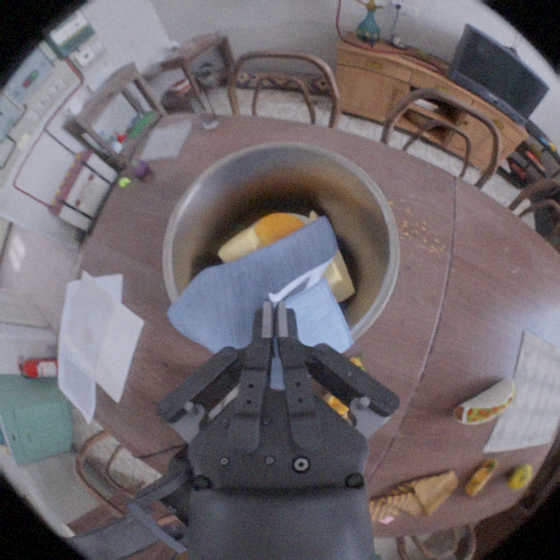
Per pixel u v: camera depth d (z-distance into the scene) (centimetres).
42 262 147.1
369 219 28.4
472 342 32.2
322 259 28.1
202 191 29.7
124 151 124.9
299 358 12.0
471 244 35.6
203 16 79.9
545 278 31.1
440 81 66.8
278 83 137.4
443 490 24.8
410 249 36.9
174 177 45.3
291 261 29.8
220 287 24.4
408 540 66.5
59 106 59.9
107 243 44.3
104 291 41.8
